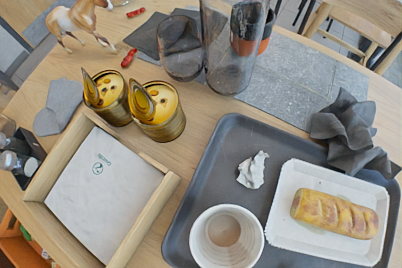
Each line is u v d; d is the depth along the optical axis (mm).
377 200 273
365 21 709
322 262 246
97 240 244
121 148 294
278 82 363
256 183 278
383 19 508
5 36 1168
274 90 357
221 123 319
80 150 294
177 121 290
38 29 1419
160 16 439
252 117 340
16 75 1373
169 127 281
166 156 319
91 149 294
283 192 288
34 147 295
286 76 368
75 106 349
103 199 265
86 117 287
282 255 254
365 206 272
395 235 252
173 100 284
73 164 285
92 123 307
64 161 281
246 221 232
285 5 1556
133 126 339
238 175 301
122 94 284
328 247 253
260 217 277
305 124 331
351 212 237
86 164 285
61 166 279
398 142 315
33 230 269
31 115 357
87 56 410
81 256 217
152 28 428
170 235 260
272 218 266
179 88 365
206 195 291
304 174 297
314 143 300
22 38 1319
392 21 490
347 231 232
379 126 329
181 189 299
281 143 318
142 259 259
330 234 260
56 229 231
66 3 1535
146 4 473
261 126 318
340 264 242
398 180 288
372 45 986
